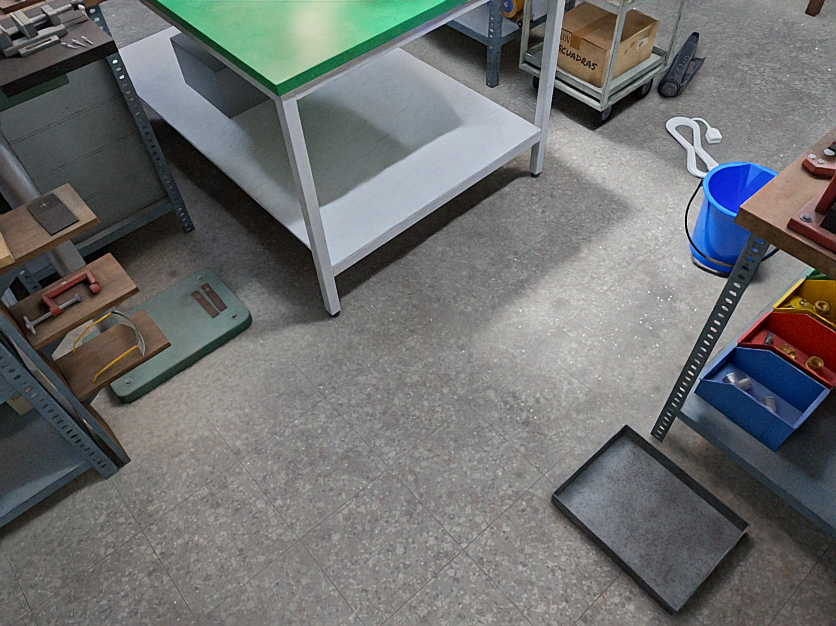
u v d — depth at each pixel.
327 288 2.029
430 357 2.040
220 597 1.626
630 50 2.584
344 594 1.618
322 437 1.886
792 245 1.137
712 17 3.193
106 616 1.610
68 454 1.753
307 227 1.843
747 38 3.066
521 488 1.766
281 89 1.469
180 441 1.897
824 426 1.644
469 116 2.410
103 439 1.738
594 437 1.849
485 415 1.906
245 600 1.619
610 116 2.747
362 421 1.912
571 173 2.538
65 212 1.359
